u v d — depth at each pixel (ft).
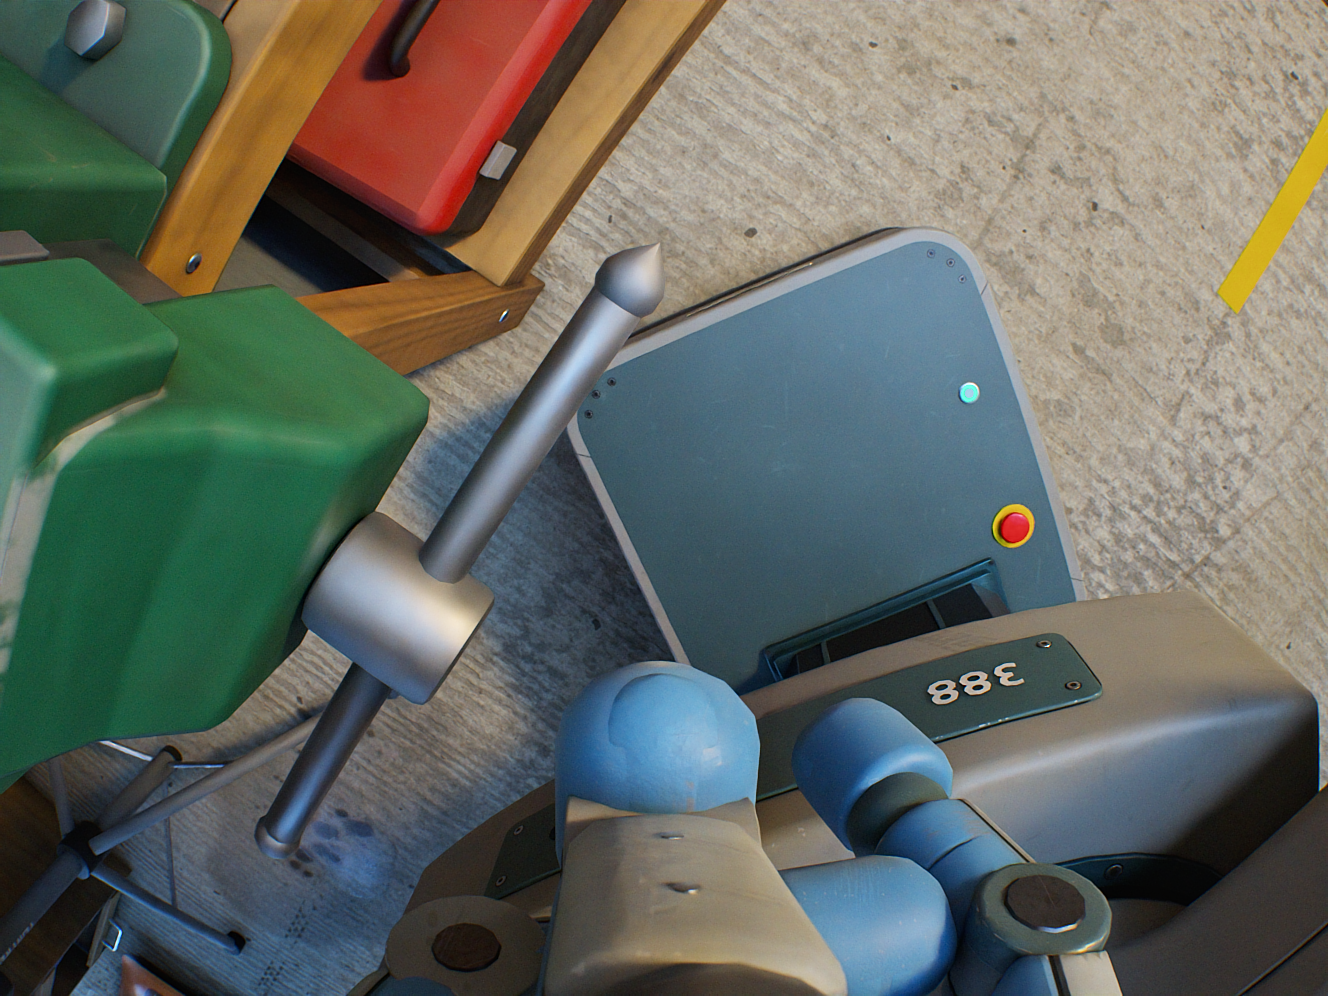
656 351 2.818
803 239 3.470
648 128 3.387
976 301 2.693
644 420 2.884
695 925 0.172
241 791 4.497
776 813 0.666
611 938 0.168
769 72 3.285
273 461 0.433
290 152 2.341
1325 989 0.369
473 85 2.247
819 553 2.967
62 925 4.077
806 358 2.789
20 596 0.324
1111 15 3.059
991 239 3.403
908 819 0.421
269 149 0.775
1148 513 3.669
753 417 2.855
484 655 4.096
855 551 2.956
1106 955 0.314
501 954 0.313
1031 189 3.326
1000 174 3.322
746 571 3.003
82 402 0.305
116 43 0.594
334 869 4.598
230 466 0.412
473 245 2.902
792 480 2.904
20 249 0.317
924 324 2.728
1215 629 0.719
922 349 2.751
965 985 0.342
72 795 4.709
